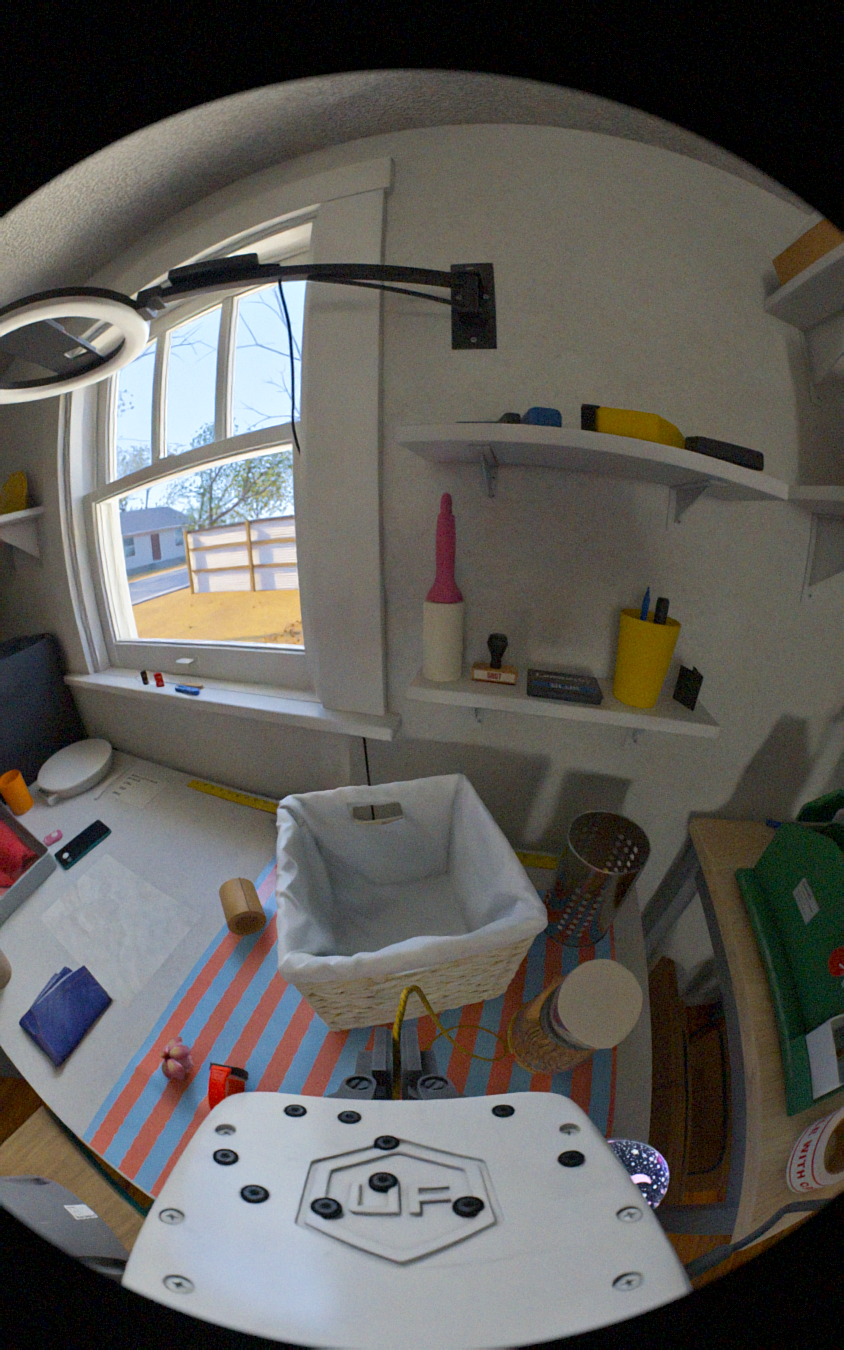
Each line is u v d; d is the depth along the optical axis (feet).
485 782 2.162
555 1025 0.889
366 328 1.170
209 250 0.927
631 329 0.933
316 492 1.606
